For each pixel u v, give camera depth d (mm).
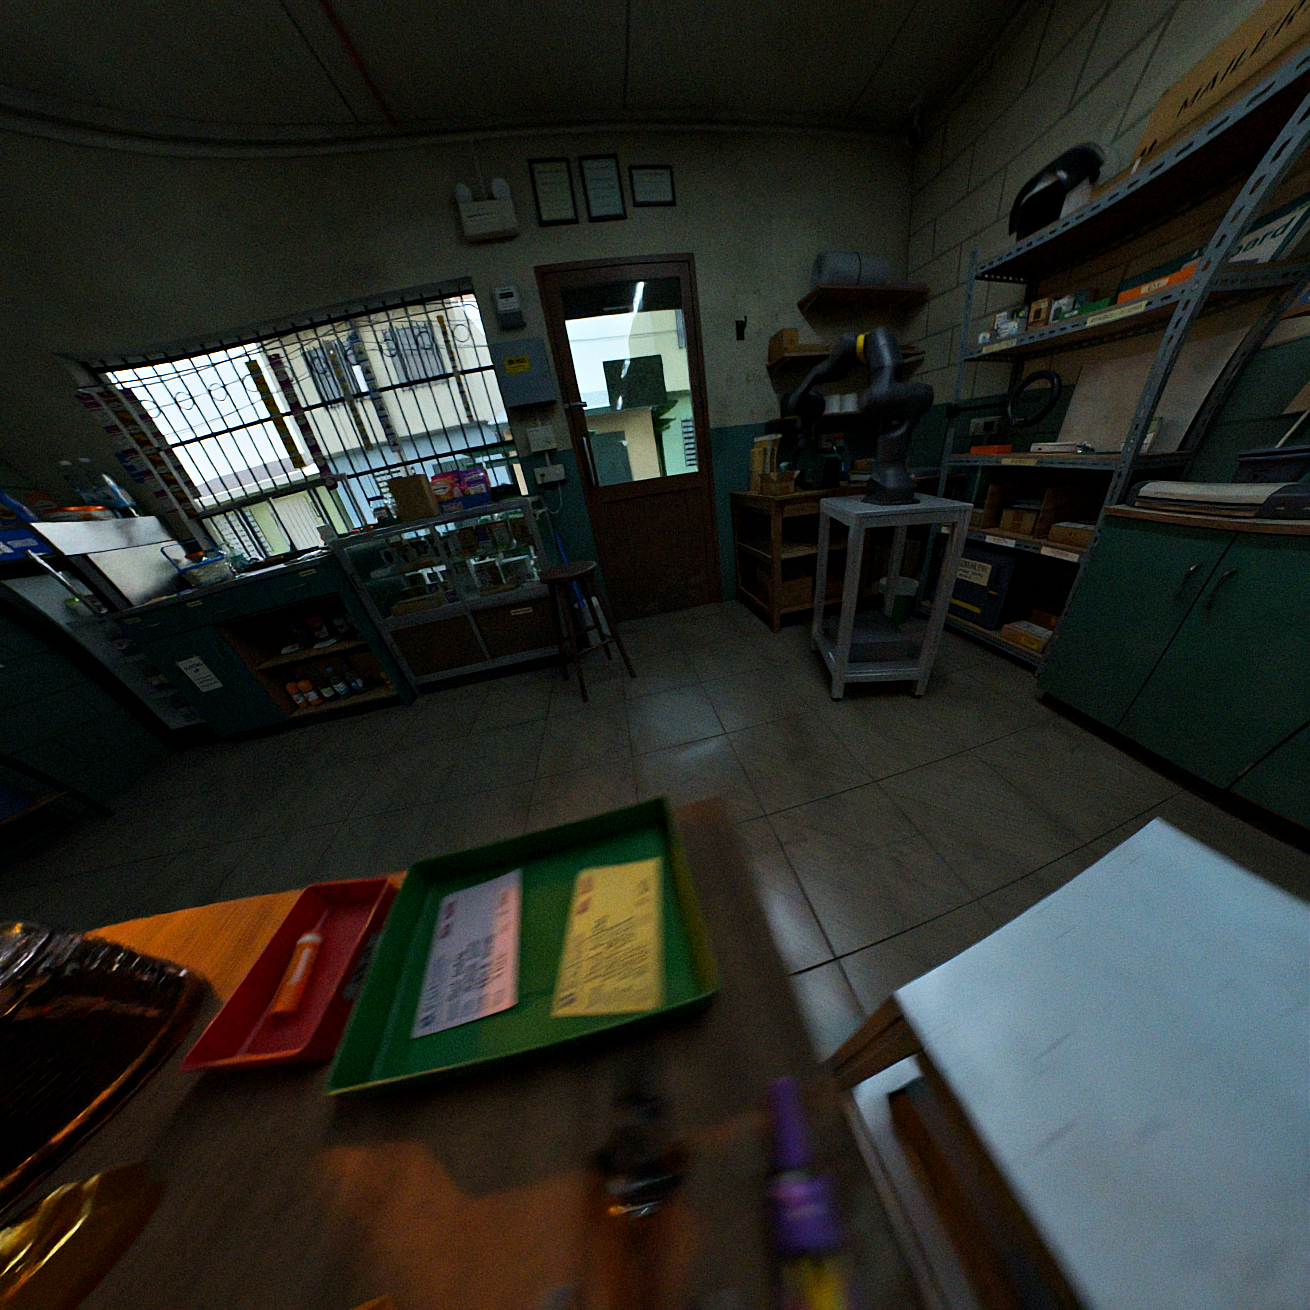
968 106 1277
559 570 1615
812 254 1714
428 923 217
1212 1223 149
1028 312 1212
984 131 1253
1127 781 914
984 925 704
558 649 2040
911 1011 239
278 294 1348
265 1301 102
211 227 1201
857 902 803
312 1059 147
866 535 1916
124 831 1266
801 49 1137
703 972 179
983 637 1620
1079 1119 174
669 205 1506
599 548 2293
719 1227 103
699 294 1729
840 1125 122
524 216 1426
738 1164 116
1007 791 979
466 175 1305
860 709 1411
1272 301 794
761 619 2306
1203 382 908
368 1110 137
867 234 1700
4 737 1256
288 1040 160
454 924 215
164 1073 152
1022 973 242
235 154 1130
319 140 1153
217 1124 135
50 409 1339
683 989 174
